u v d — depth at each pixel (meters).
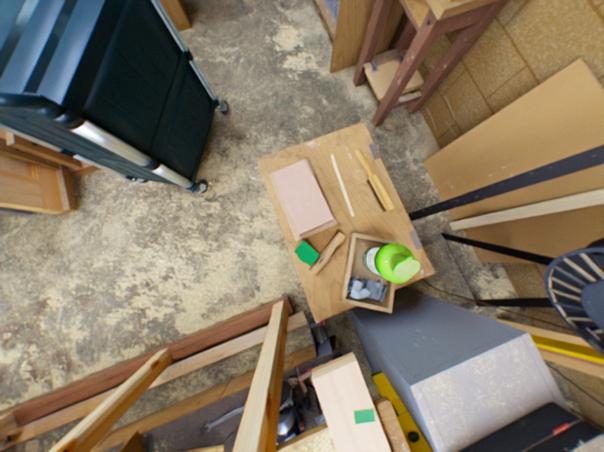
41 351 1.345
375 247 0.788
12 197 1.153
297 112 1.658
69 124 0.651
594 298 0.647
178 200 1.519
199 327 1.376
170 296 1.410
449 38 1.254
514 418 0.520
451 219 1.520
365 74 1.597
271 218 1.508
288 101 1.674
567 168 0.744
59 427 1.274
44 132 0.799
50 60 0.689
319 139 0.959
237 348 1.340
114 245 1.464
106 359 1.340
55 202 1.355
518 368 0.539
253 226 1.496
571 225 0.967
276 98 1.678
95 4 0.728
